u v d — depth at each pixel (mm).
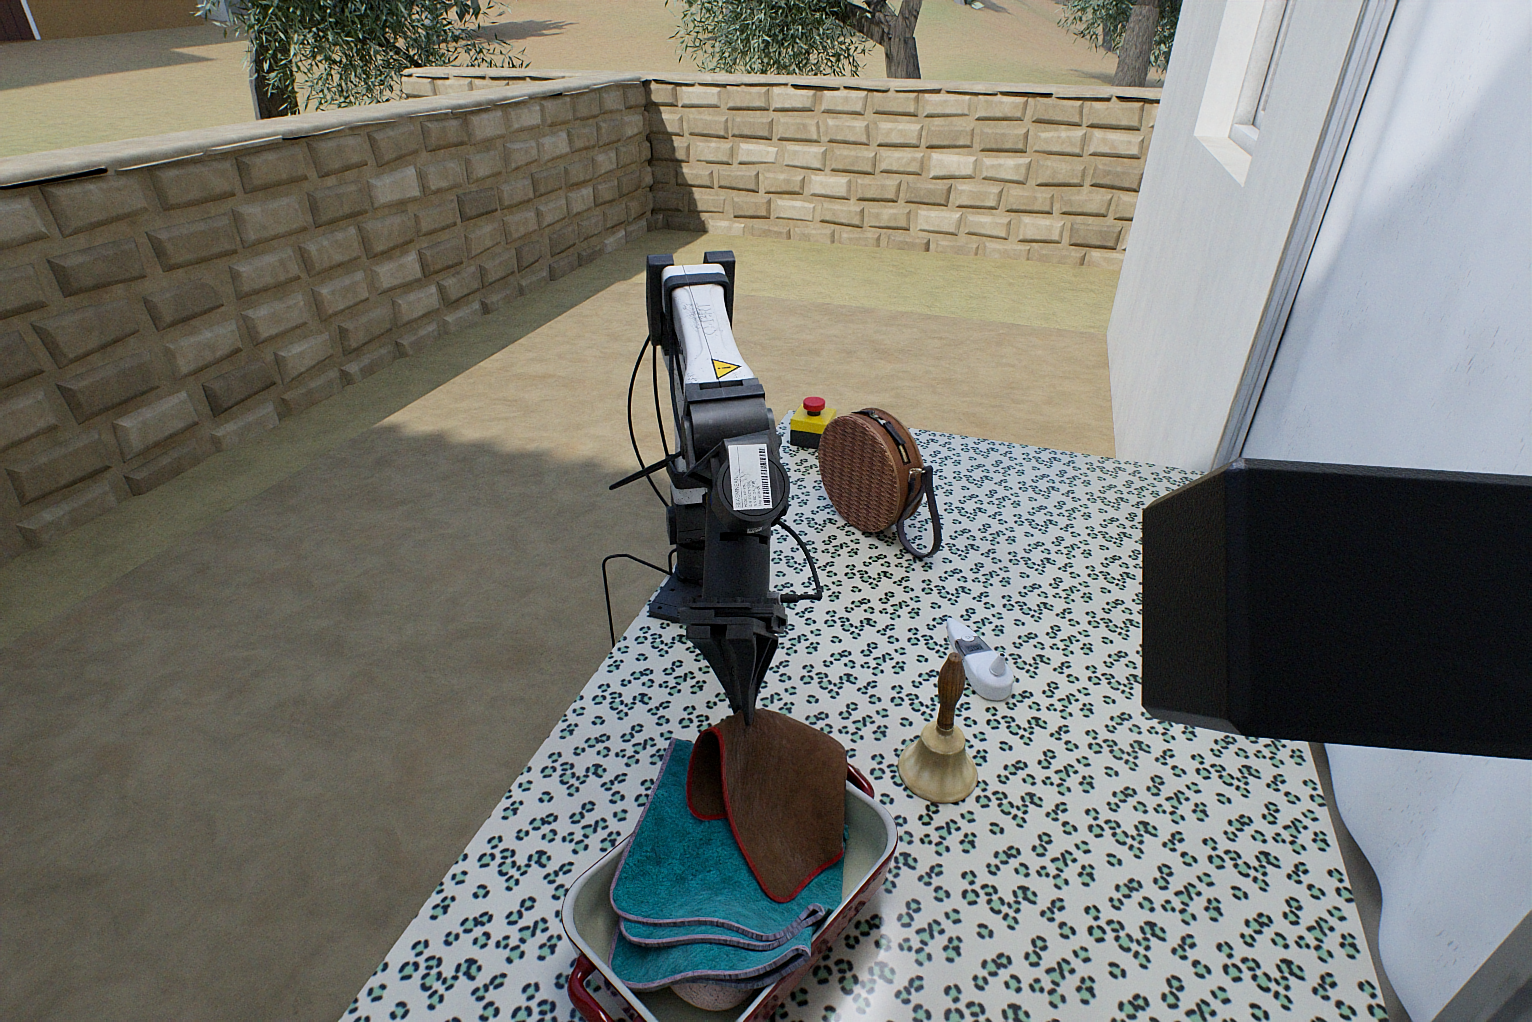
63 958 1456
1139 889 722
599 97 5385
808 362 3976
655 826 672
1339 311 1014
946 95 5356
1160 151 3420
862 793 713
